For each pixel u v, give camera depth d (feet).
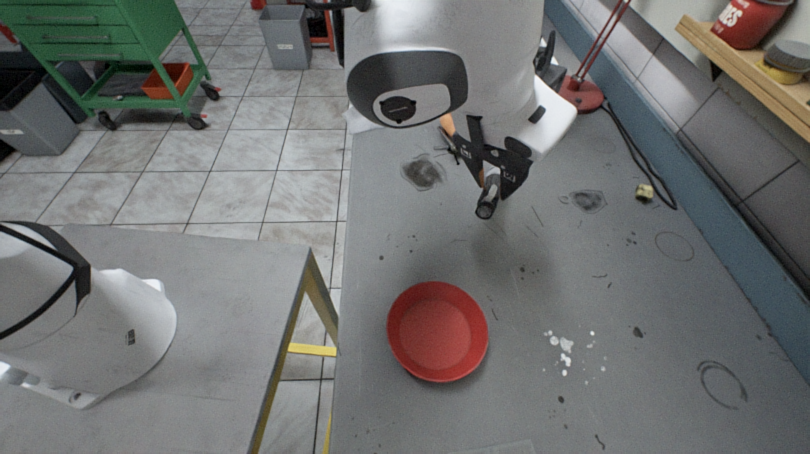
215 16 10.274
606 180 2.248
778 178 1.632
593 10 3.054
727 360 1.552
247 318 1.594
